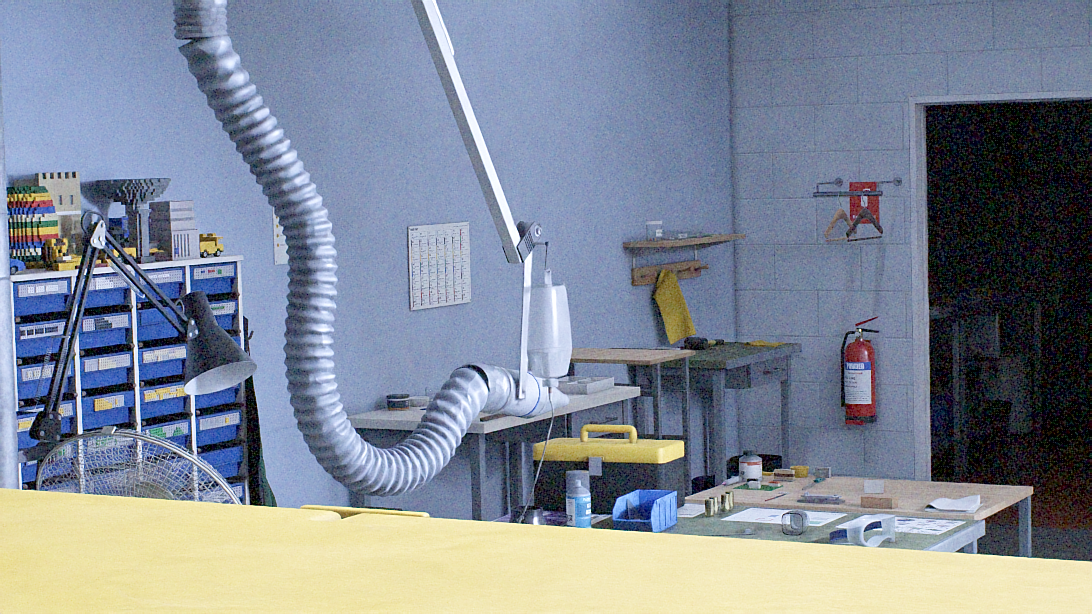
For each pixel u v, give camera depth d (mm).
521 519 5708
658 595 405
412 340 8328
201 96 7196
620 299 9823
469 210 8681
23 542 480
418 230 8343
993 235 13877
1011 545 9939
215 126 7263
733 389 10900
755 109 10778
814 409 10744
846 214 10368
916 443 10501
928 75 10336
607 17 9686
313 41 7744
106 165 6789
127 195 6625
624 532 496
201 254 6575
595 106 9597
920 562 451
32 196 6194
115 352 6311
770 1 10697
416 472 4473
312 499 7768
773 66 10715
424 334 8401
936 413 12236
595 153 9601
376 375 8116
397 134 8222
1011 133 14825
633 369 9942
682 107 10359
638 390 8652
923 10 10324
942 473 12158
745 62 10785
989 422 12739
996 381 13538
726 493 6292
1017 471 12153
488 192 4639
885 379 10553
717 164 10708
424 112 8385
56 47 6585
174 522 502
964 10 10227
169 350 6424
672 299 10103
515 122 8990
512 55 8963
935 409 12236
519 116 9018
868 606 390
